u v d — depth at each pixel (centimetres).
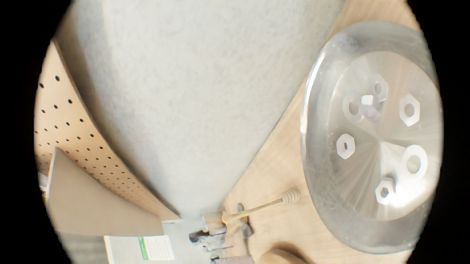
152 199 34.3
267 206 19.1
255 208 18.7
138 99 13.6
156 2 7.1
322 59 10.2
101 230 14.7
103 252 86.3
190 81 14.4
